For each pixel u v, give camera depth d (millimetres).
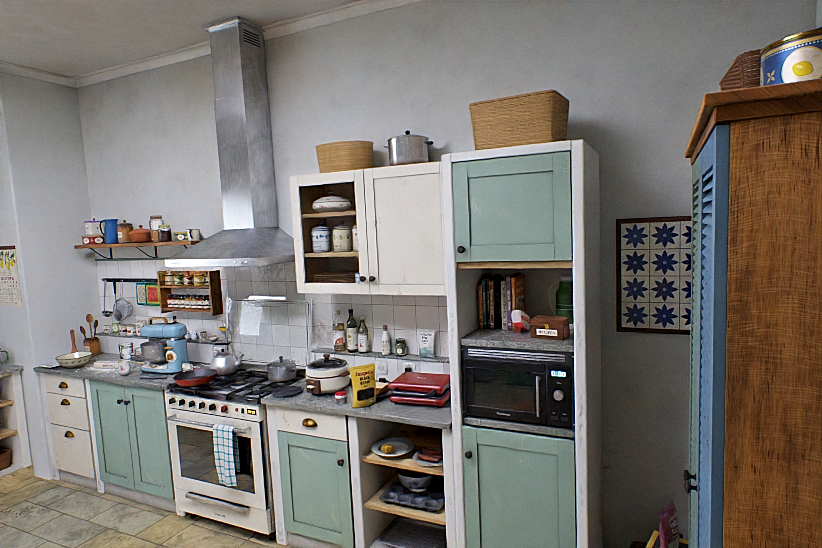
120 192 4138
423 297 3073
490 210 2280
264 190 3355
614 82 2507
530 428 2330
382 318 3211
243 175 3258
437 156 2942
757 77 1323
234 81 3210
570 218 2130
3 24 3079
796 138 900
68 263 4168
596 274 2479
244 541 3120
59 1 2817
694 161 1663
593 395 2391
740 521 1006
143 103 3912
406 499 2801
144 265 4102
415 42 2922
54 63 3796
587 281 2190
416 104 2962
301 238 3012
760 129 921
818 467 941
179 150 3806
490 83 2766
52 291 4060
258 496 3023
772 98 894
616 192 2559
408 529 2988
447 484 2535
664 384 2564
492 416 2410
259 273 3599
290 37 3278
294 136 3351
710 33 2316
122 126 4041
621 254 2571
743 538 1007
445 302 3015
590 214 2270
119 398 3556
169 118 3813
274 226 3443
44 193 4005
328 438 2823
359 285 2875
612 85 2512
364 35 3054
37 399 3983
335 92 3182
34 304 3945
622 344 2627
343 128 3187
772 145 916
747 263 952
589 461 2272
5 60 3686
